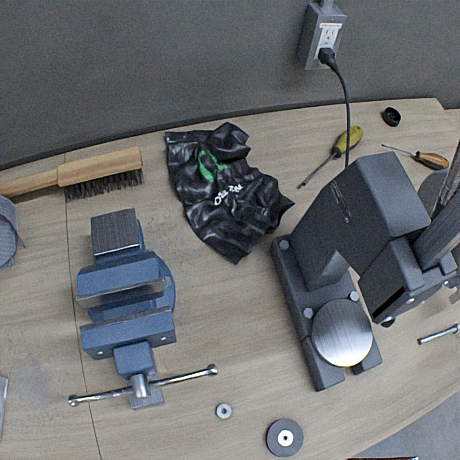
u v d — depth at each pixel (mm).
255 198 666
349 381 542
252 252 638
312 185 720
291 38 662
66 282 574
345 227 422
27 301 548
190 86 690
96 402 488
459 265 541
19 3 425
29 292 556
